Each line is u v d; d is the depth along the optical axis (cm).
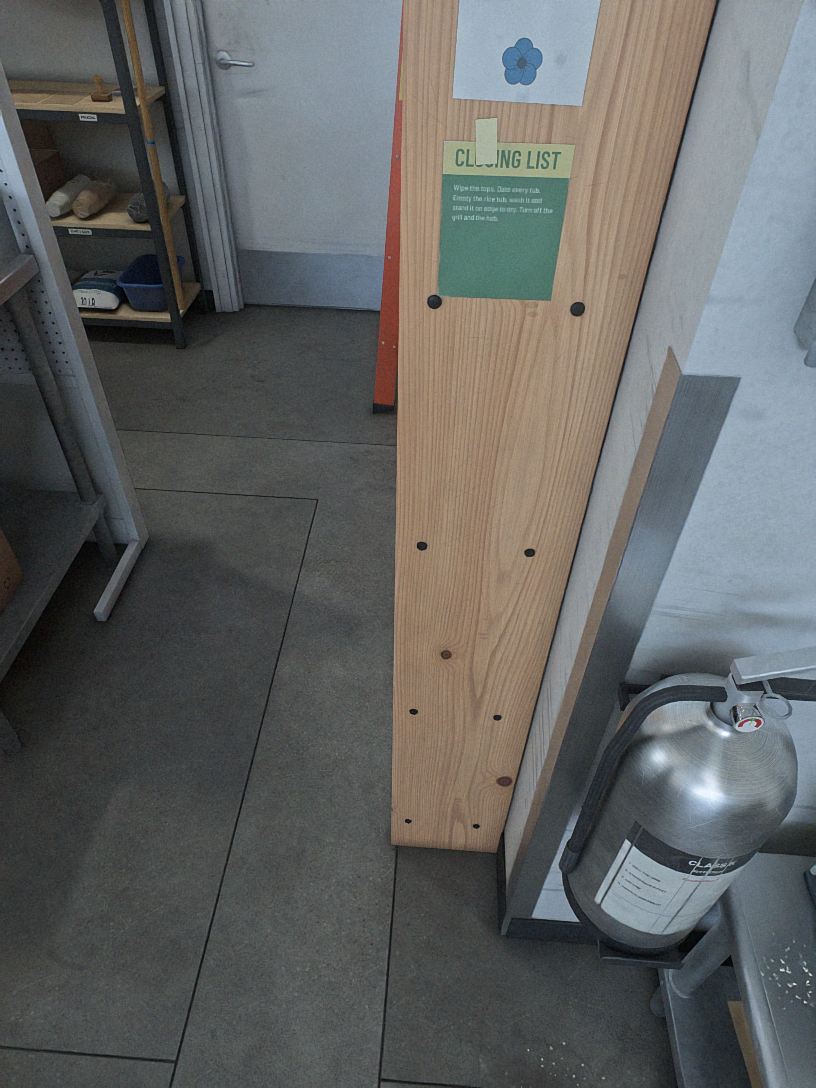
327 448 260.6
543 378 74.4
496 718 117.2
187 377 295.2
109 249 324.8
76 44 271.4
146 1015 129.9
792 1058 80.6
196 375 296.5
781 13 42.2
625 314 69.0
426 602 99.5
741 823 65.2
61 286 162.6
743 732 66.2
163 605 202.7
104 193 286.4
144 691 181.2
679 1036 115.8
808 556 67.5
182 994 132.4
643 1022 130.8
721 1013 118.3
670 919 80.2
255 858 151.0
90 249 325.4
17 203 148.9
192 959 136.7
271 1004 131.5
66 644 191.7
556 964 137.5
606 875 81.2
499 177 61.4
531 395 75.8
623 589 72.0
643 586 71.5
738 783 64.4
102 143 294.5
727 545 67.2
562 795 101.4
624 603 73.4
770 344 53.3
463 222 64.1
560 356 72.5
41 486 203.4
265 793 161.8
